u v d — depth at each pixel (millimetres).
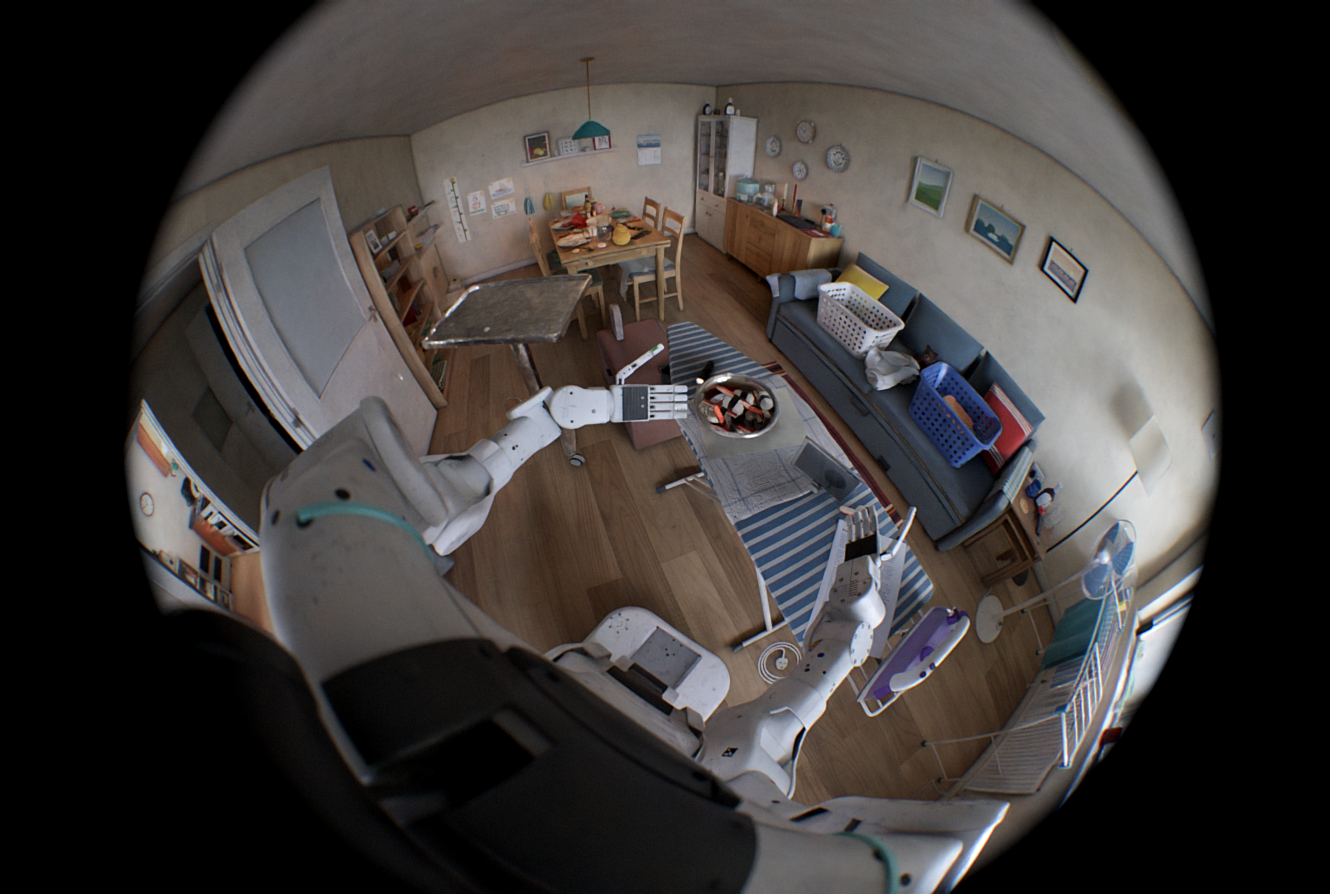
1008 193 794
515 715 57
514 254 3544
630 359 1823
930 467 1362
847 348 1834
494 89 1439
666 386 723
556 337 1098
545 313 1210
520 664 81
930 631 439
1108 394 502
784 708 274
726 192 3131
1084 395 715
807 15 421
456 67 661
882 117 1312
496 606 1283
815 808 81
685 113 2884
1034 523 917
